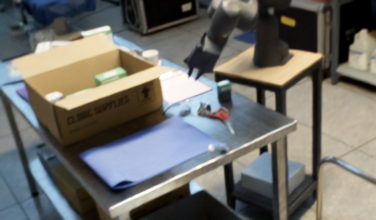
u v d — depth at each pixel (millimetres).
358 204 2804
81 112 1929
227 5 1698
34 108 2118
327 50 4129
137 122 2052
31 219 3034
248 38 5423
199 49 1827
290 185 2693
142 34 5958
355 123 3588
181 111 2093
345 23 4141
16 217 3069
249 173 2758
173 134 1921
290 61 2460
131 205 1599
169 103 2168
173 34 5869
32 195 3244
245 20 1792
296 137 3514
